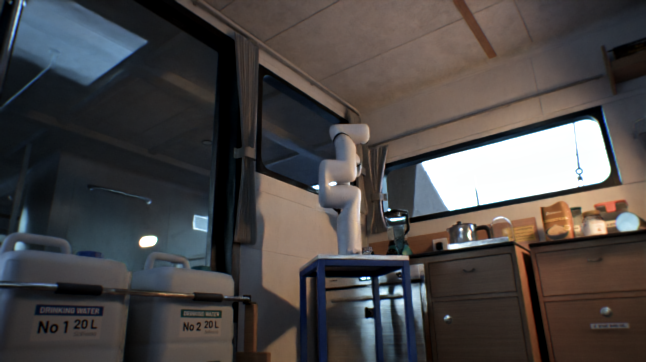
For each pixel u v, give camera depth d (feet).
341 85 8.652
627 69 6.285
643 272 4.715
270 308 6.122
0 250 3.246
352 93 8.954
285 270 6.550
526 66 7.591
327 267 5.554
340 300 6.441
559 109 7.080
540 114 7.247
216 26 6.450
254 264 6.053
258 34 7.102
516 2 6.516
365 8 6.580
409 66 8.070
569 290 5.099
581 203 6.558
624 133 6.432
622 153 6.386
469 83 8.189
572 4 6.581
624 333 4.689
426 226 8.028
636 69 6.291
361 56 7.744
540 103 7.310
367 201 8.964
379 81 8.541
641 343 4.583
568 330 5.009
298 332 6.490
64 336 3.138
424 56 7.780
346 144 5.834
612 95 6.653
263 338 5.891
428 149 8.388
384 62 7.933
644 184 6.131
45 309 3.076
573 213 6.249
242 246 5.951
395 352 5.866
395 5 6.531
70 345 3.167
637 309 4.671
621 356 4.658
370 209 8.872
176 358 3.826
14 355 2.878
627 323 4.689
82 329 3.247
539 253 5.393
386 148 8.865
